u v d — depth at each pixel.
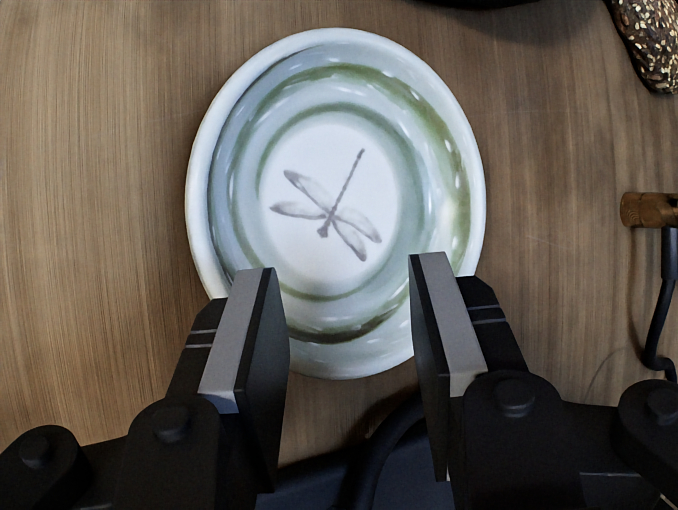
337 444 0.173
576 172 0.232
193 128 0.140
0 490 0.051
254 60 0.123
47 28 0.115
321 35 0.132
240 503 0.066
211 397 0.069
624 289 0.265
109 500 0.058
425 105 0.160
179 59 0.136
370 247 0.163
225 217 0.135
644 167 0.272
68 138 0.123
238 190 0.138
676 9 0.233
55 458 0.058
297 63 0.135
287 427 0.162
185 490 0.053
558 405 0.058
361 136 0.158
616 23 0.249
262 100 0.136
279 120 0.143
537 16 0.213
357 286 0.161
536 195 0.217
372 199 0.162
